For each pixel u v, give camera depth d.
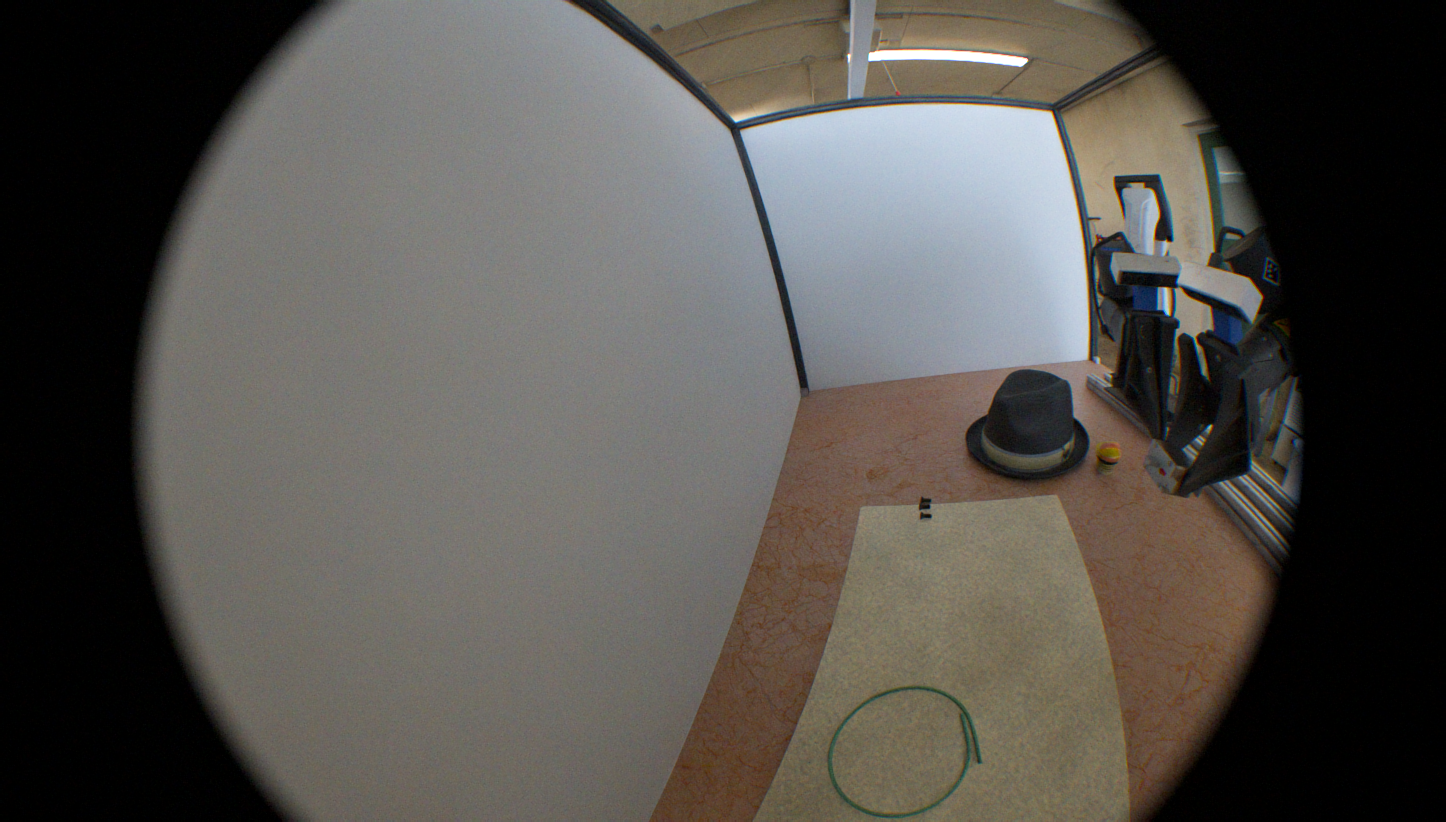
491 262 0.158
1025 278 0.679
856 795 0.169
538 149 0.181
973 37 0.904
